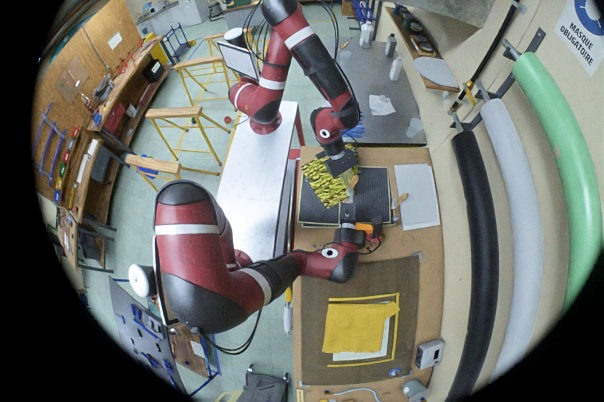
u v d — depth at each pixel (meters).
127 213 1.394
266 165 0.980
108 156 1.314
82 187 0.772
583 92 0.126
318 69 0.488
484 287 0.293
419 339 0.456
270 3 0.405
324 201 0.877
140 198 1.550
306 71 0.503
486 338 0.163
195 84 2.599
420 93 1.167
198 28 3.855
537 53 0.273
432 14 0.878
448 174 0.826
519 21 0.308
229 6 2.551
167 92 2.537
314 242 0.775
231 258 0.457
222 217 0.358
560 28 0.151
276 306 1.171
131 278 0.161
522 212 0.258
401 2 0.501
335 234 0.553
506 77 0.436
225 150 1.993
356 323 0.541
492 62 0.497
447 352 0.319
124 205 1.440
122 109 1.537
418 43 0.898
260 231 0.797
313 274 0.452
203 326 0.104
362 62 1.432
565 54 0.164
